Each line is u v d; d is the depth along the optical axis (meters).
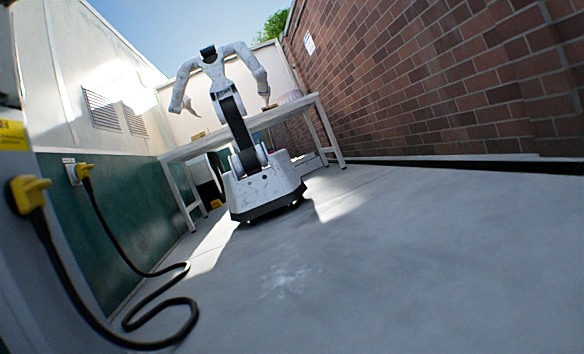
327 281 0.818
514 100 1.028
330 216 1.451
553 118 0.830
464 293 0.515
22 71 1.007
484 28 1.016
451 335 0.428
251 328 0.712
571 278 0.381
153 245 1.875
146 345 0.639
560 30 0.695
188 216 2.583
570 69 0.721
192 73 3.226
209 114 3.301
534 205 0.678
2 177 0.487
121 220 1.579
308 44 3.203
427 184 1.295
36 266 0.505
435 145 1.737
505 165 1.074
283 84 3.395
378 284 0.694
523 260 0.507
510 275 0.490
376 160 2.517
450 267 0.624
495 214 0.749
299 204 2.029
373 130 2.549
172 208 2.599
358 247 0.962
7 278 0.413
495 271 0.527
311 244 1.172
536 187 0.762
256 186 1.885
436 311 0.506
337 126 3.476
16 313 0.416
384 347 0.475
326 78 3.141
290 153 8.704
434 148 1.760
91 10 2.069
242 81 3.335
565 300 0.349
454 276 0.584
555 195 0.660
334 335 0.568
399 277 0.684
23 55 1.030
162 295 1.206
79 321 0.564
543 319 0.345
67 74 1.457
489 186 0.951
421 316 0.513
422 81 1.599
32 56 1.109
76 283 0.622
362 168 2.413
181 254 1.904
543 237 0.535
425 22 1.345
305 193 2.349
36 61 1.141
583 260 0.397
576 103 0.725
